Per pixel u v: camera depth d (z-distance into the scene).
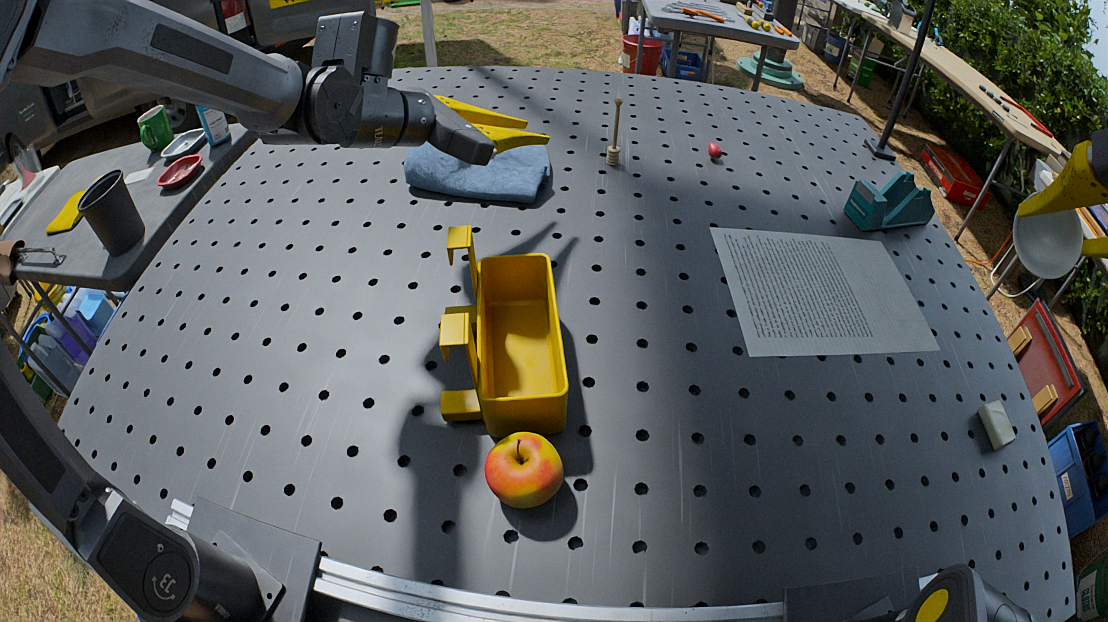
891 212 0.618
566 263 0.550
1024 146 1.871
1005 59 1.863
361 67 0.322
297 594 0.263
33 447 0.093
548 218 0.604
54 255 0.530
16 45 0.050
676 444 0.402
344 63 0.313
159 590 0.147
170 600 0.154
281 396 0.415
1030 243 0.252
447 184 0.617
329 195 0.639
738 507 0.361
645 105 0.853
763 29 1.344
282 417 0.399
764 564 0.325
